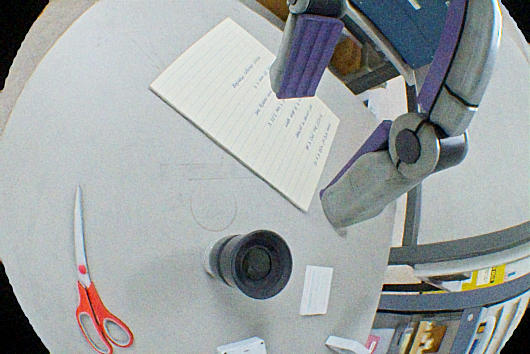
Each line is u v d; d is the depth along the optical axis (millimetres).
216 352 285
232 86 382
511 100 416
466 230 461
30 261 155
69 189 222
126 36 290
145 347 230
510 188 378
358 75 1664
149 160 295
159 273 274
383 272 534
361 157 56
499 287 327
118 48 281
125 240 258
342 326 430
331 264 439
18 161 165
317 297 398
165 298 269
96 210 242
